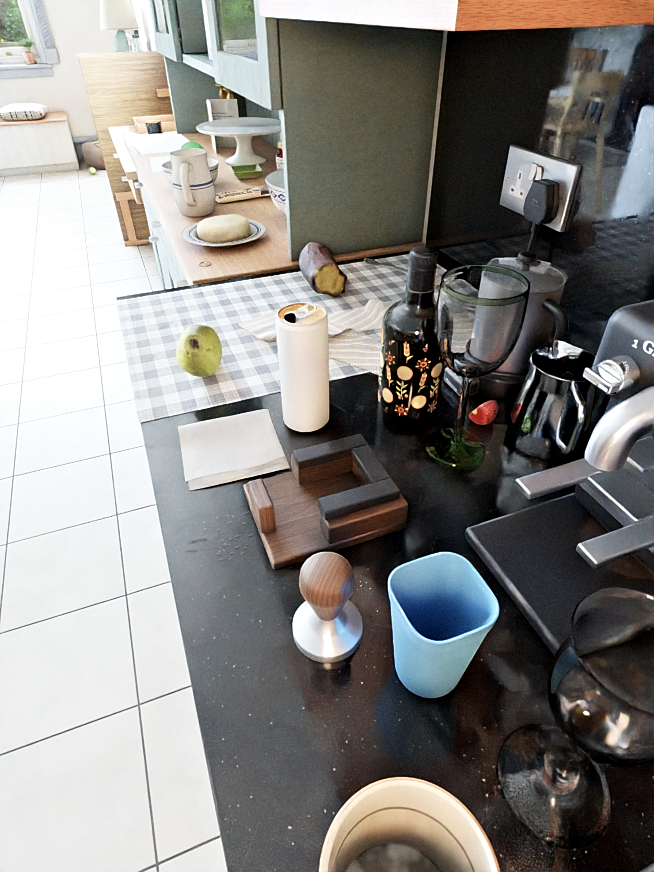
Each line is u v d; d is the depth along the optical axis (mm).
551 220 770
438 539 524
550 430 584
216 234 1141
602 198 696
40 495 1858
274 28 850
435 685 383
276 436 634
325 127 963
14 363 2536
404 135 1022
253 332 837
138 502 1827
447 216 1028
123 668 1374
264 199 1432
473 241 971
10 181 5099
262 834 340
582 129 699
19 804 1144
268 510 498
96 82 3149
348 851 303
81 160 5727
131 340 833
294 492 559
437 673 367
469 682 414
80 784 1172
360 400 706
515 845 335
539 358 608
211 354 709
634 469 446
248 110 2145
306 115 940
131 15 4375
